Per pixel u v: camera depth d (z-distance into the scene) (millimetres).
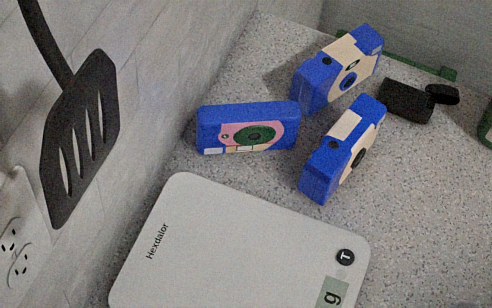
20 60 375
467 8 1364
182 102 718
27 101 401
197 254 675
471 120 798
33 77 397
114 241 676
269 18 865
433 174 756
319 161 687
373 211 729
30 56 384
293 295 657
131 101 572
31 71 392
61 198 368
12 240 436
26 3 282
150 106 624
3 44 351
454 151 773
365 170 755
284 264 674
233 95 799
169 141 728
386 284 686
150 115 634
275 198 732
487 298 681
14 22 353
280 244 685
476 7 1351
